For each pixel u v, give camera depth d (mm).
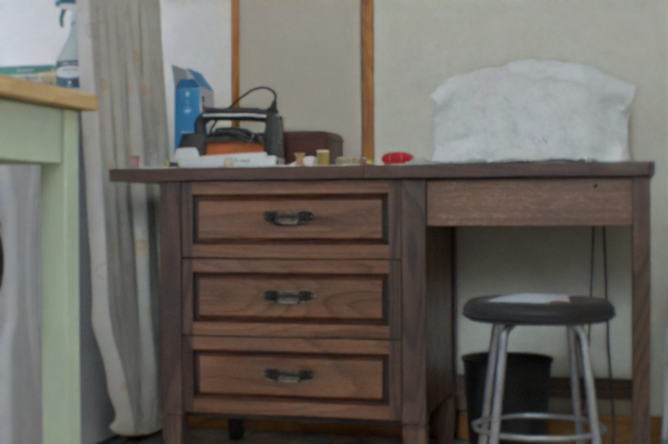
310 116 3272
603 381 2948
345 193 2649
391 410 2622
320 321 2672
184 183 2747
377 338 2630
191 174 2719
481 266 3186
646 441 2477
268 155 2877
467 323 3197
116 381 2941
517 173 2525
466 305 2461
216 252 2728
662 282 3063
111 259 2925
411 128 3234
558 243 3133
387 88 3251
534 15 3145
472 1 3188
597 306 2359
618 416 3082
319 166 2640
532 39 3147
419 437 2606
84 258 2981
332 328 2657
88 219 2913
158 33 3318
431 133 3220
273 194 2694
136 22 3155
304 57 3276
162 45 3348
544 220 2545
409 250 2608
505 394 2777
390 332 2622
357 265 2641
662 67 3060
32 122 1423
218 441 3186
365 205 2636
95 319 2905
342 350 2651
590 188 2519
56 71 3055
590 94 2755
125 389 2944
